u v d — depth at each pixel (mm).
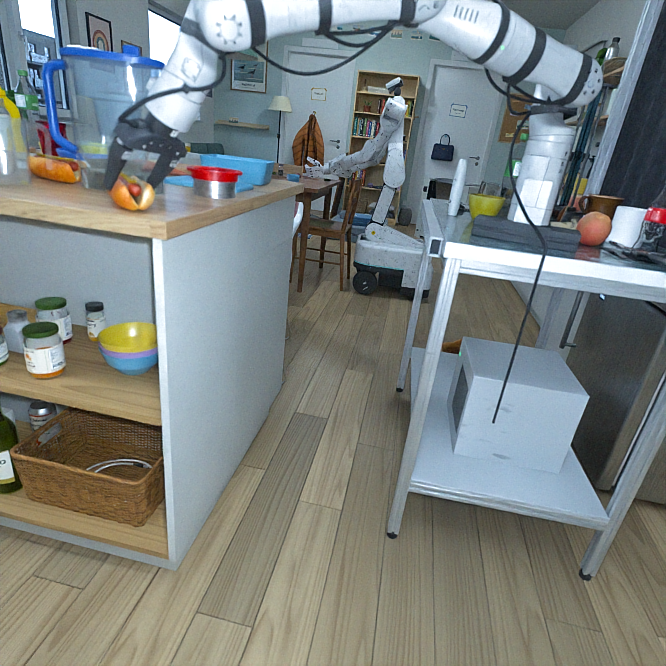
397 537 1316
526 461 1307
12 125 1201
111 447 1327
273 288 1451
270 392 1656
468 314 3224
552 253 959
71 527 1088
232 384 1222
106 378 1010
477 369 1275
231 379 1207
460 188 1326
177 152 777
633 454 1106
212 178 970
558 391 1208
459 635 1068
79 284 1194
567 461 1367
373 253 3228
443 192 5393
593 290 950
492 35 777
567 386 1238
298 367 2210
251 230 1156
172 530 1010
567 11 4833
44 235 1158
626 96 1525
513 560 1286
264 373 1527
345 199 6560
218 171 1055
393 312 3090
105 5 4192
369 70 6046
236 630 1023
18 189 828
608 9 4147
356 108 6101
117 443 1322
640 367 1403
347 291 3407
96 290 1191
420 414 1142
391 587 1165
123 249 1129
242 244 1111
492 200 1239
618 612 1170
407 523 1369
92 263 1162
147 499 1101
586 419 1701
